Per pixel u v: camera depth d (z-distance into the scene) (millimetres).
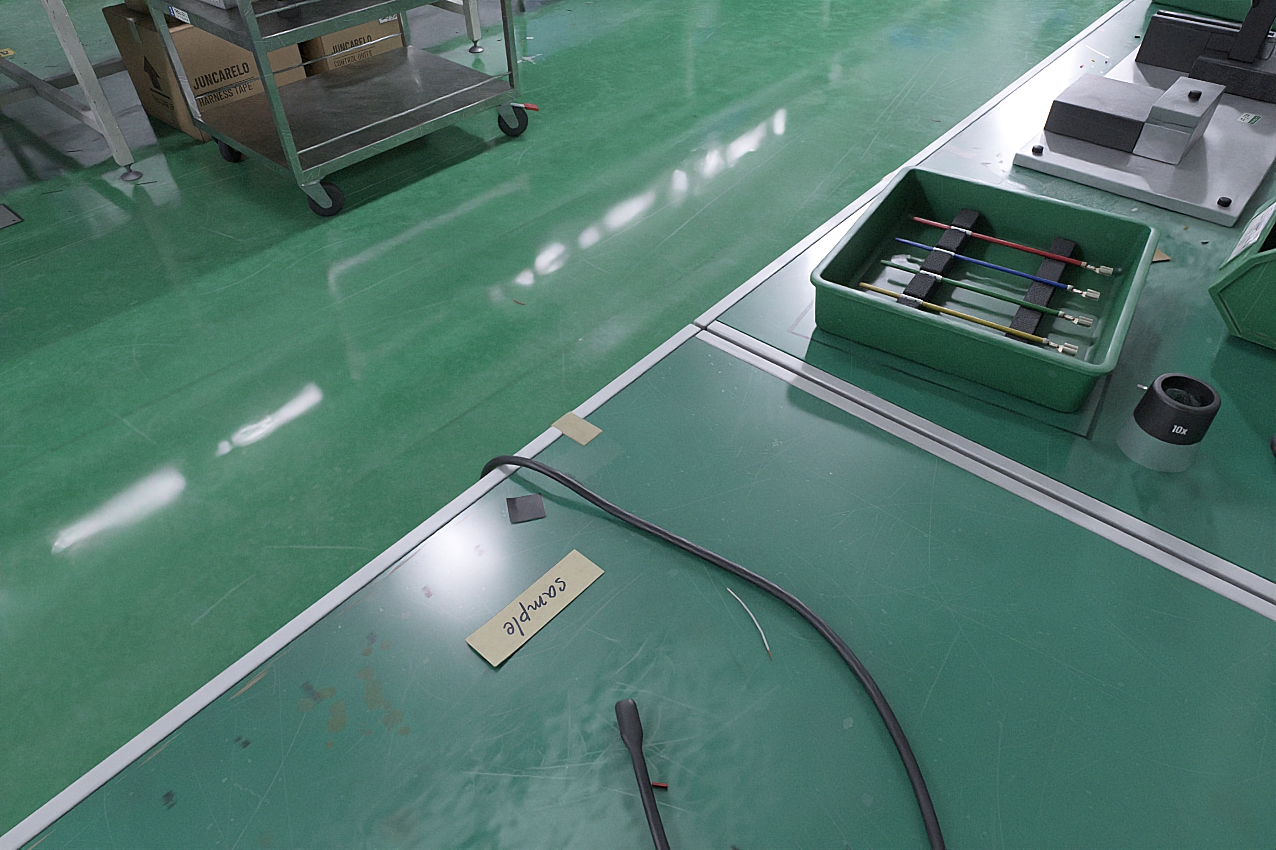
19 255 2205
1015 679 396
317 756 372
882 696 384
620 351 1874
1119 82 821
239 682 400
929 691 392
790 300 627
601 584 439
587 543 459
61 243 2248
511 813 353
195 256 2191
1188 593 431
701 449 512
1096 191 746
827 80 3024
